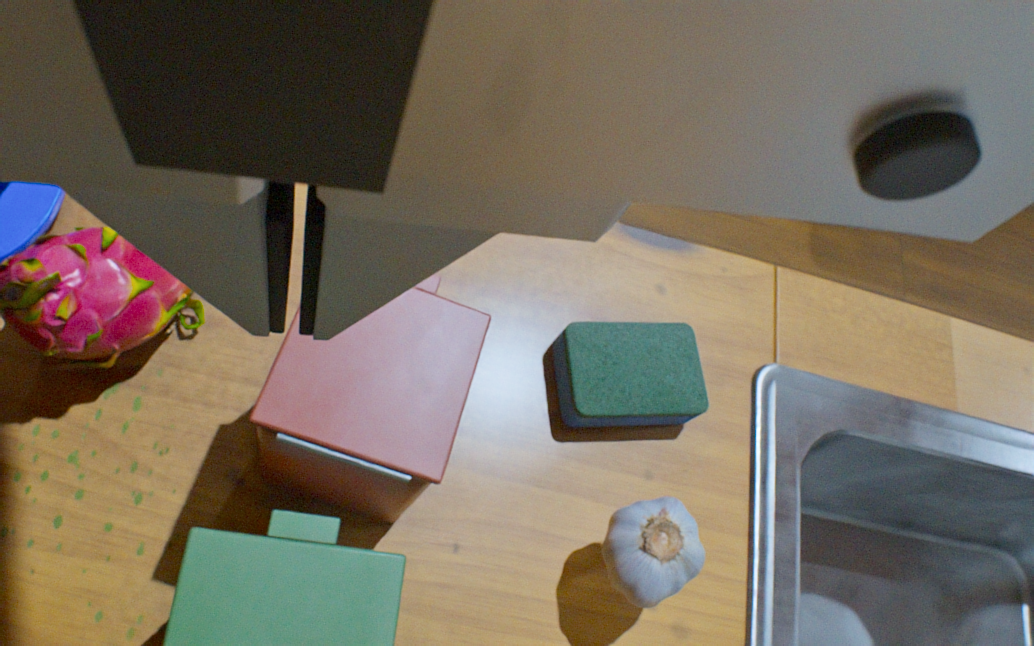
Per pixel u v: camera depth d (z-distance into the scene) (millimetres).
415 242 74
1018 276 1958
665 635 481
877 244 1871
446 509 477
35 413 440
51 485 428
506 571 472
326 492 427
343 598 313
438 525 472
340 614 311
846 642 688
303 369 345
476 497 485
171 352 473
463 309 376
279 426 333
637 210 1733
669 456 528
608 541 438
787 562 517
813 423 564
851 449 597
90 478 435
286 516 322
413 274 82
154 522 435
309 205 80
